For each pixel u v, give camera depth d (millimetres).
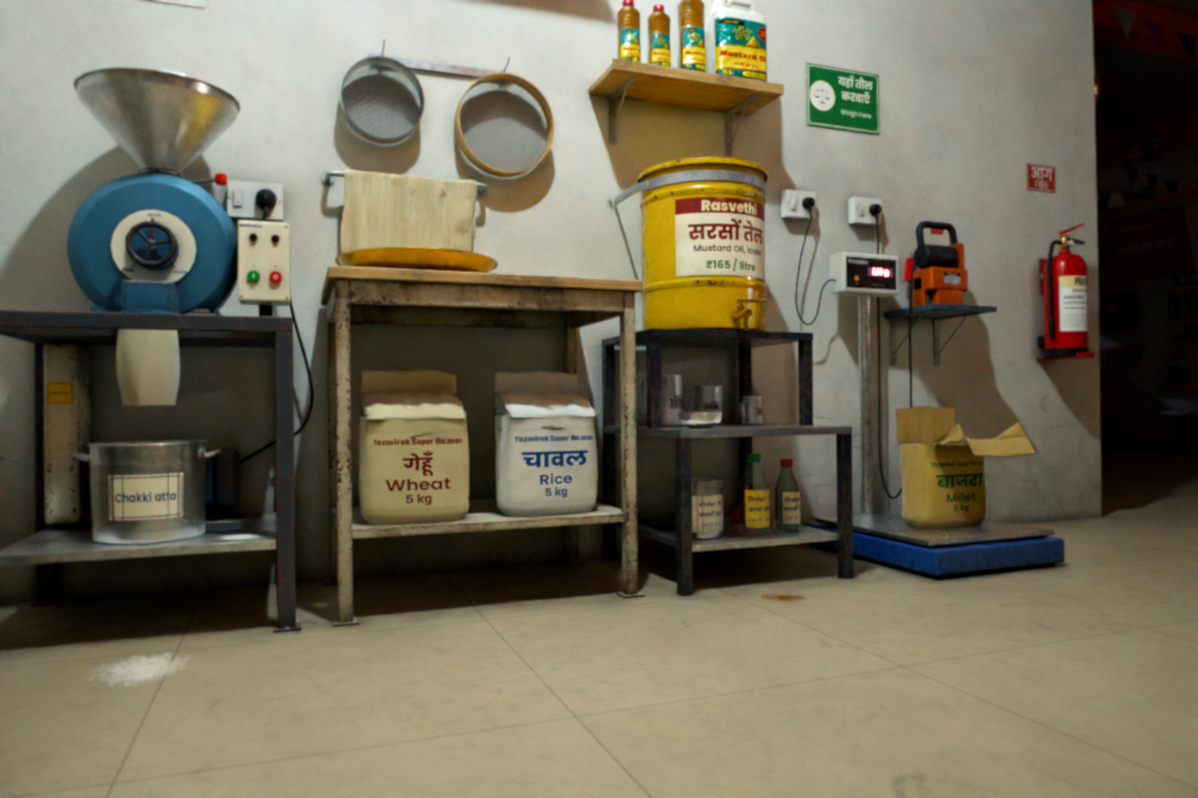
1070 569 2225
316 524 2191
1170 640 1546
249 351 2135
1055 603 1849
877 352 2848
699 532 2082
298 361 2178
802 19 2750
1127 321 7432
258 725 1180
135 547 1598
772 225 2701
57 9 1983
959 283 2755
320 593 2034
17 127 1953
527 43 2408
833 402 2781
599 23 2490
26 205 1959
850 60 2818
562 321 2388
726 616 1777
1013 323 3073
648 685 1341
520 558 2389
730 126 2643
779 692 1300
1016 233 3083
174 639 1628
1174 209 7129
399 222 2210
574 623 1732
